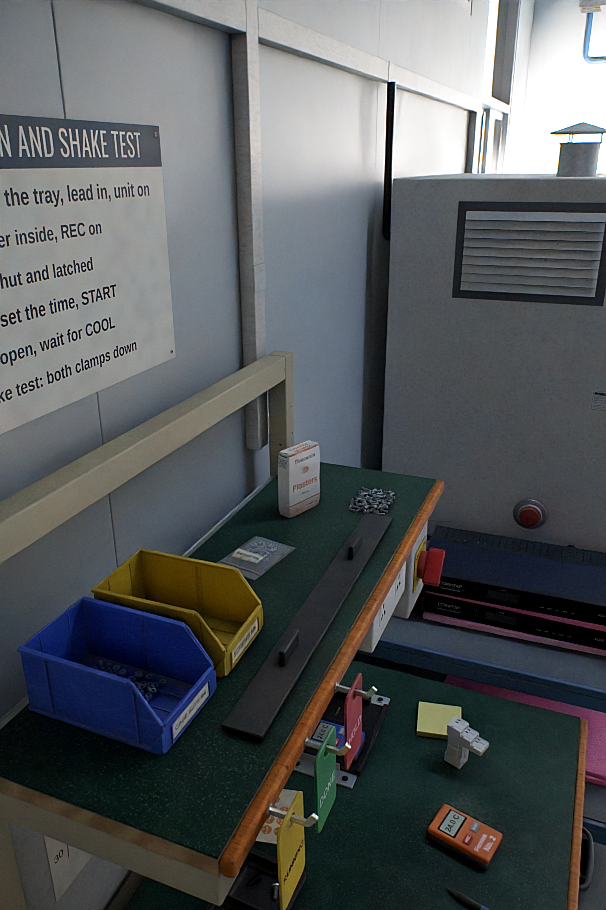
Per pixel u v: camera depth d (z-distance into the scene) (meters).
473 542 1.667
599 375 1.685
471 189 1.650
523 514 1.852
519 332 1.720
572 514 1.826
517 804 1.122
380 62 1.614
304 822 0.607
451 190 1.668
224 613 0.858
